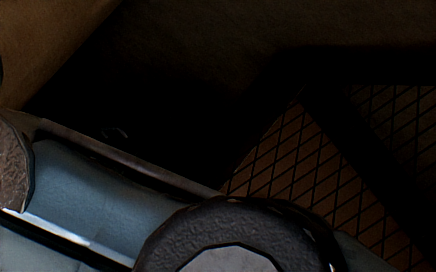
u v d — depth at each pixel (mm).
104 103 3956
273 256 133
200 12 3137
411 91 2774
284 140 2624
